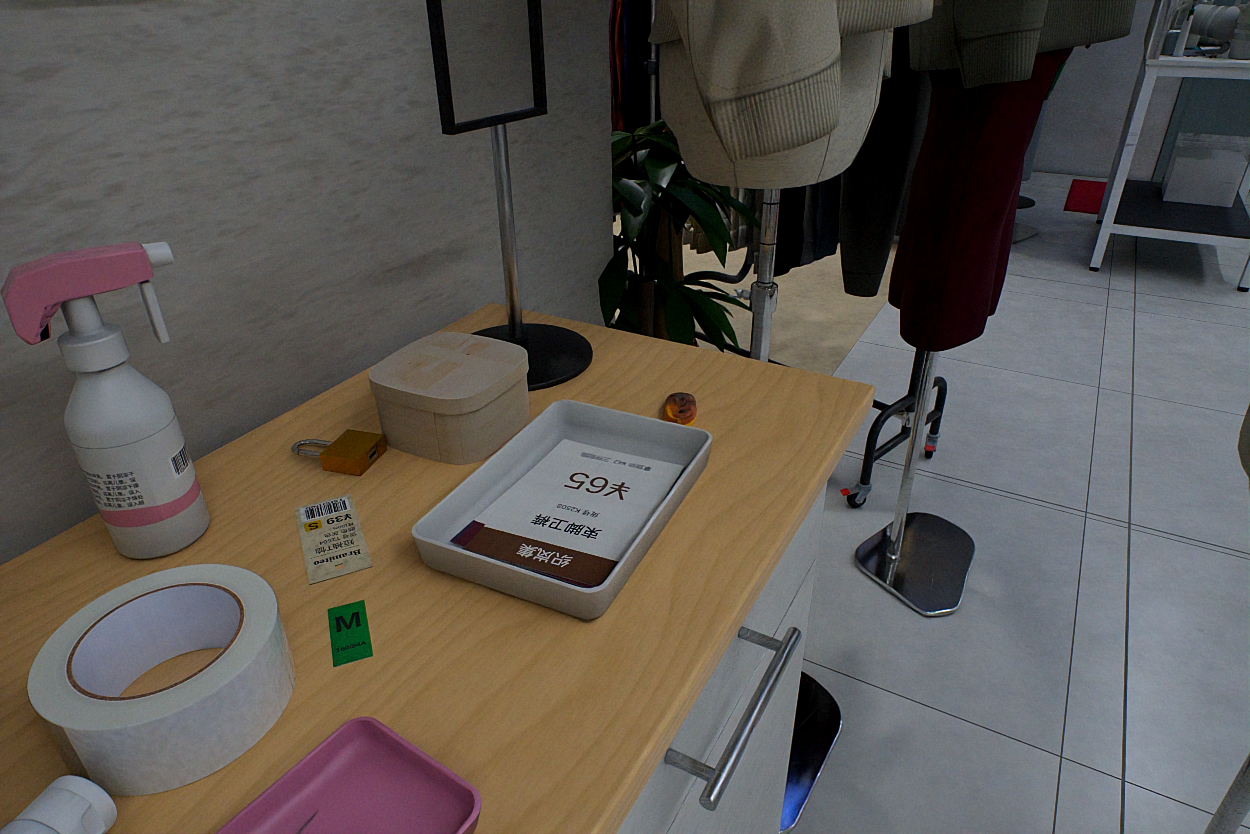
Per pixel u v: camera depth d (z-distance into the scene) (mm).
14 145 501
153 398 502
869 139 1639
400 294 829
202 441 667
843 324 3102
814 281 3519
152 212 586
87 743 362
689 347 814
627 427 641
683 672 443
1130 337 2961
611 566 511
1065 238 4002
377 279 796
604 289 1177
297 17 652
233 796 381
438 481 610
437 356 663
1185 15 3383
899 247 1526
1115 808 1331
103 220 558
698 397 721
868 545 1910
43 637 473
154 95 568
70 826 338
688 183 1214
